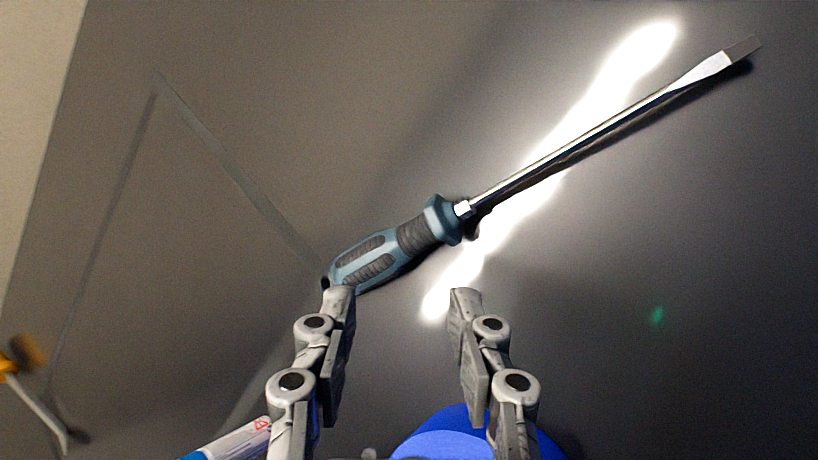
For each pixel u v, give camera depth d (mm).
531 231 233
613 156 211
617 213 210
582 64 217
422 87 266
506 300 242
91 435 535
